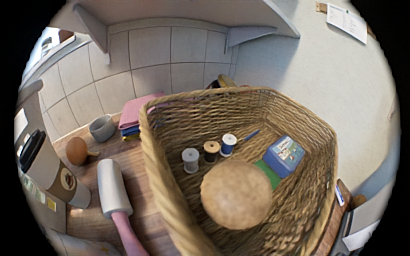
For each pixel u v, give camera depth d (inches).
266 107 12.64
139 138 10.20
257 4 4.06
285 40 9.58
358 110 4.07
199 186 7.11
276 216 4.25
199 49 14.47
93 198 4.49
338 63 4.69
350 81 4.10
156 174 2.62
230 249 3.58
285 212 4.08
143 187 6.56
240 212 2.52
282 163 7.19
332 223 3.22
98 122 9.73
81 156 5.62
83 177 5.33
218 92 8.03
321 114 9.40
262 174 3.48
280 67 12.53
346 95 5.29
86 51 5.32
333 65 5.48
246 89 9.43
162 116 6.80
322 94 8.48
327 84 7.34
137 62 11.13
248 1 3.99
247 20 8.36
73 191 2.78
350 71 3.56
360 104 3.60
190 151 7.15
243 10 5.89
